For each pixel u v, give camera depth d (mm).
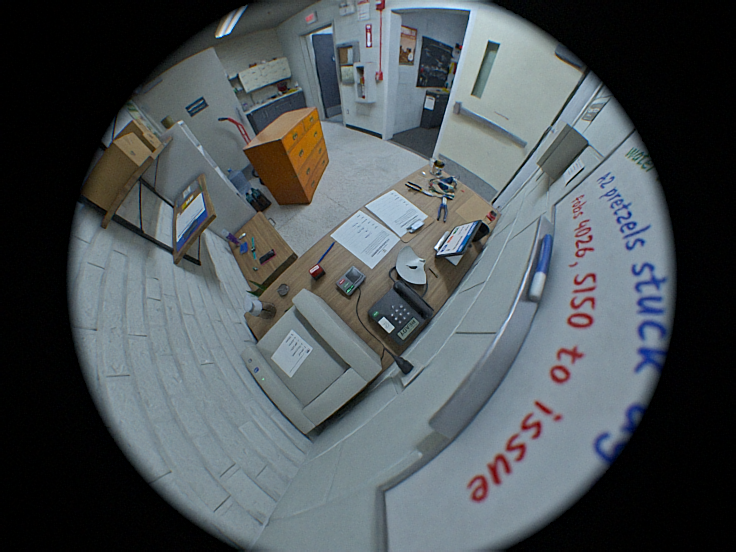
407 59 1028
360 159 2068
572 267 109
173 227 445
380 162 2038
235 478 107
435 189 851
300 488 149
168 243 389
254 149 959
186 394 177
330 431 389
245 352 421
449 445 99
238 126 1147
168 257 363
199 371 261
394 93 1486
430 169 945
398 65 1098
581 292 82
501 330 138
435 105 1959
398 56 907
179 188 509
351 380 407
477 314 326
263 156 1054
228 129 1147
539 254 166
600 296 58
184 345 266
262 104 1726
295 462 255
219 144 1209
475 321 311
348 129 2483
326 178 1930
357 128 2392
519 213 494
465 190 887
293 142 1096
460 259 728
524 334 133
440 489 57
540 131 657
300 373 444
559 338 85
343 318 648
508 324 138
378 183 1878
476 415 110
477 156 1423
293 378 438
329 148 2215
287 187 1485
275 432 308
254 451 205
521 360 115
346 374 413
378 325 639
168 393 135
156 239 306
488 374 123
